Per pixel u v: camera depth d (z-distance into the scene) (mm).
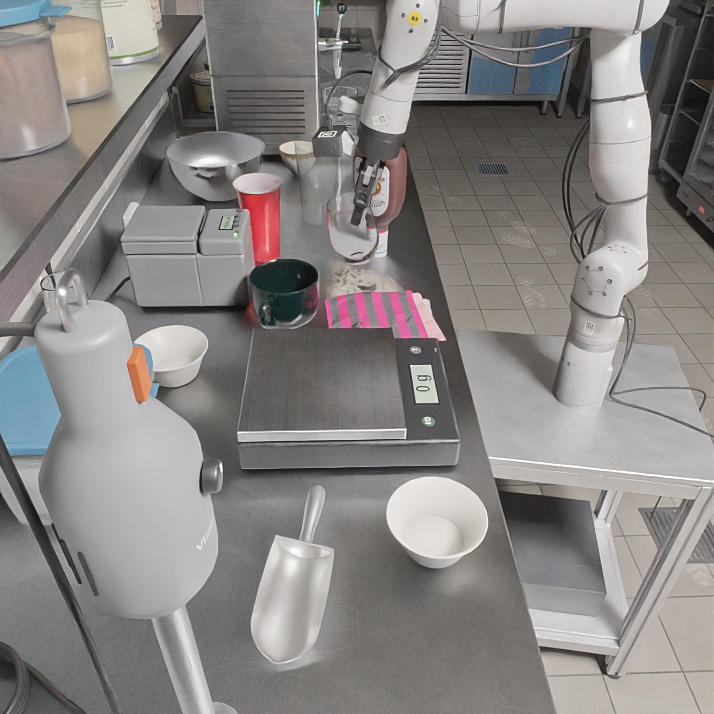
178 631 460
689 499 1196
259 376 933
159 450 341
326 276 1302
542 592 1501
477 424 967
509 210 3636
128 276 1227
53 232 482
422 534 805
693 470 1149
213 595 740
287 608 725
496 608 731
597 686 1552
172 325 1069
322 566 760
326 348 988
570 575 1506
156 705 644
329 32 3086
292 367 950
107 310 311
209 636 701
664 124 3873
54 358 295
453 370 1068
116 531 336
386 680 666
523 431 1223
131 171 1493
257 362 959
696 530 1209
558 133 4660
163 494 341
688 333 2712
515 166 4154
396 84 969
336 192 1626
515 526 1614
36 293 1085
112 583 364
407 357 1007
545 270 3112
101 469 327
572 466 1155
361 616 722
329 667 676
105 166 594
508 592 747
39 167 546
